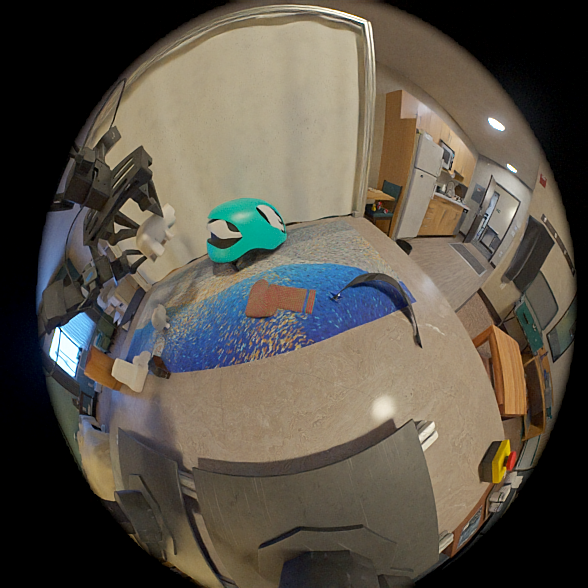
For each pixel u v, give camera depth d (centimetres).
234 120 20.7
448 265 148.9
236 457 12.9
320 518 5.8
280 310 29.0
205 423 15.6
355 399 17.8
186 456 10.8
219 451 13.0
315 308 28.6
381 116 82.7
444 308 24.5
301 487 8.9
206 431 14.7
